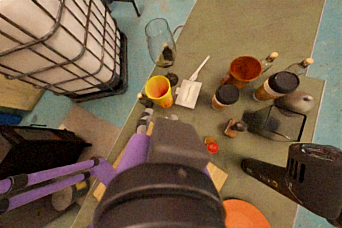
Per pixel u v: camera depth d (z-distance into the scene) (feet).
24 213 3.349
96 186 1.325
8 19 2.024
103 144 4.875
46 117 6.041
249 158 1.029
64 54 2.940
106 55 4.222
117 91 5.027
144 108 1.464
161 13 6.288
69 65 3.322
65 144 3.830
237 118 1.197
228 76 1.071
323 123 3.475
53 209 3.787
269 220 0.938
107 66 4.060
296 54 1.273
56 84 3.984
